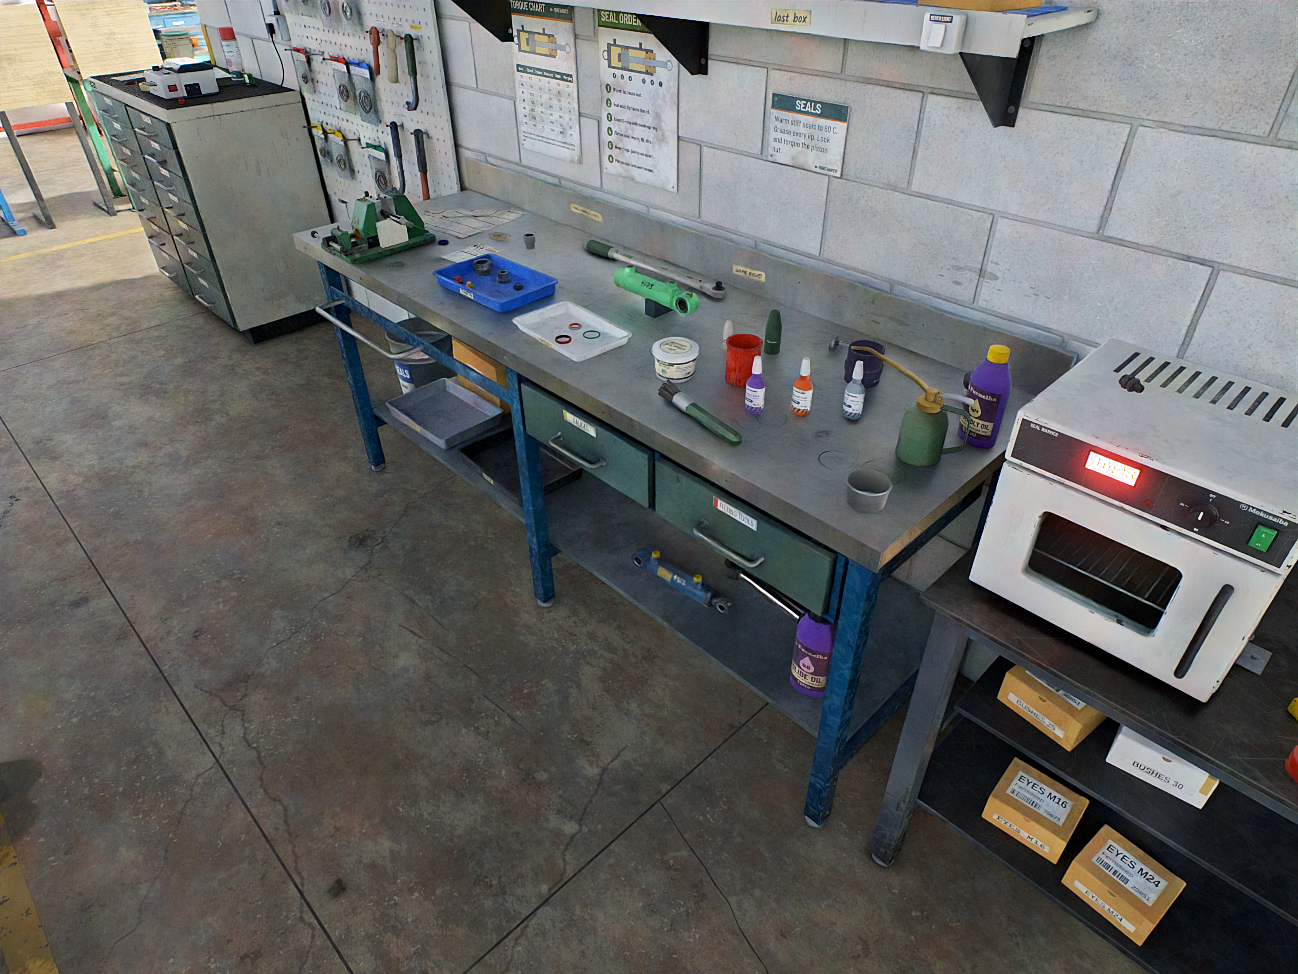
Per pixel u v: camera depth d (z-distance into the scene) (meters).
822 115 1.798
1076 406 1.142
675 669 2.231
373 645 2.310
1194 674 1.112
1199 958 1.427
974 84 1.407
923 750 1.515
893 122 1.694
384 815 1.884
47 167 6.397
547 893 1.735
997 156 1.572
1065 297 1.592
